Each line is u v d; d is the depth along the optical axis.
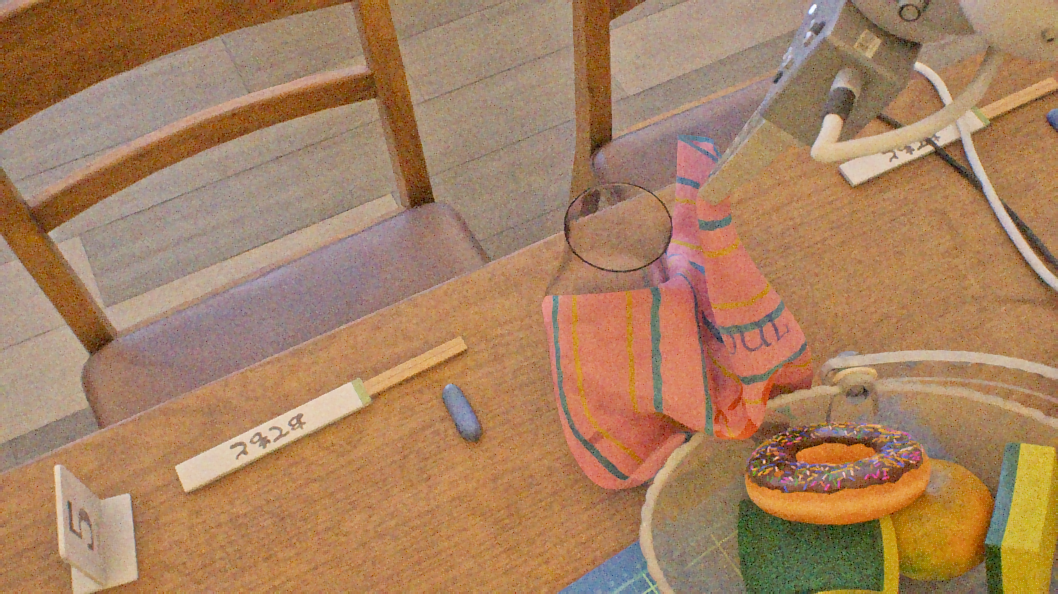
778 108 0.440
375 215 1.686
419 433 0.718
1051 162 0.835
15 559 0.675
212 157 1.747
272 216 1.686
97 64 0.902
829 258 0.790
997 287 0.776
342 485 0.700
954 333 0.757
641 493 0.696
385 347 0.752
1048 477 0.604
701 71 1.840
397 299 1.092
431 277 1.107
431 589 0.664
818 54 0.410
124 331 1.122
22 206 0.932
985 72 0.401
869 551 0.584
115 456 0.711
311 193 1.709
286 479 0.702
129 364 1.058
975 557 0.604
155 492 0.698
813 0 0.486
